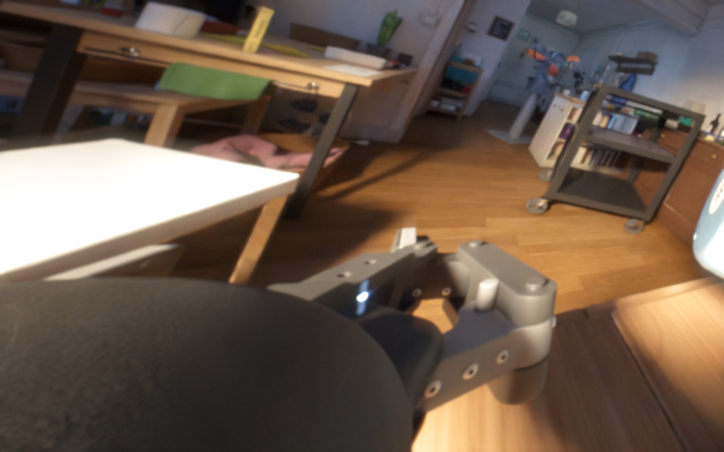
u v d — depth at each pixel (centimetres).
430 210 118.5
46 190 38.0
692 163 174.5
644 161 201.3
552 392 13.7
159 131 79.1
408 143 187.7
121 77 78.8
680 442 13.3
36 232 32.5
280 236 82.8
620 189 179.4
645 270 121.4
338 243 86.7
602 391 14.4
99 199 39.0
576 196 144.0
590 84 442.3
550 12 482.1
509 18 322.6
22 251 30.2
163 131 79.5
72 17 58.5
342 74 83.1
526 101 285.7
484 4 305.3
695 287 29.5
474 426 11.6
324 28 148.7
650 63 322.6
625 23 414.9
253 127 113.8
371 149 161.2
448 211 121.8
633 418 13.6
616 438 12.6
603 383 14.9
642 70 343.0
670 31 330.5
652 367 16.6
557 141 243.3
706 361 18.2
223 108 132.7
